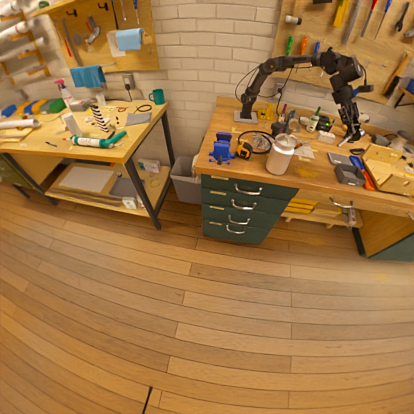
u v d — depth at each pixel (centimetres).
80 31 85.1
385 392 71.5
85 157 85.0
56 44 92.6
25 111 121.4
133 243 147.1
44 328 98.6
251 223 111.7
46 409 65.6
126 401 78.2
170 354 98.3
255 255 142.7
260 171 75.9
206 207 106.1
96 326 105.1
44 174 153.3
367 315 107.8
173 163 166.5
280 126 87.3
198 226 159.1
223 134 75.0
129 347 99.1
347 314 110.2
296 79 92.9
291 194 82.7
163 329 107.8
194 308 117.3
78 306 112.1
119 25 82.8
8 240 139.7
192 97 118.9
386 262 133.7
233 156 80.3
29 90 124.8
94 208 168.6
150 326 108.5
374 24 57.6
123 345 99.5
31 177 138.9
